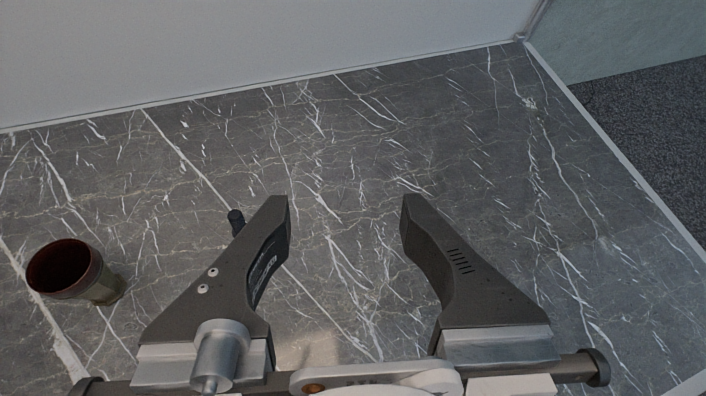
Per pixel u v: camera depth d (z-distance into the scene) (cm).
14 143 56.1
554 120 73.3
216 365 10.3
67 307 45.8
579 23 159.8
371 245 55.0
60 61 51.9
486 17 76.3
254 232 16.0
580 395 48.1
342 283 51.6
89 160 56.2
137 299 47.2
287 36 62.3
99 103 59.9
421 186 61.4
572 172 67.1
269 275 17.0
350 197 58.7
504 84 76.9
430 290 52.7
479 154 66.5
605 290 56.1
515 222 60.2
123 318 45.9
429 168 63.5
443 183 62.3
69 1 46.1
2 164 54.1
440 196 60.9
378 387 9.6
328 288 51.0
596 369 12.7
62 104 57.6
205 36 56.8
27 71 51.4
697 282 58.8
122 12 49.4
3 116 55.7
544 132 71.3
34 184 53.2
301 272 51.6
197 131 61.3
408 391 9.8
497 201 61.8
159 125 61.0
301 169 60.2
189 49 57.7
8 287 46.1
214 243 52.2
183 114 62.7
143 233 51.6
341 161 61.9
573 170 67.4
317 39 65.1
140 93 61.2
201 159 58.8
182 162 58.0
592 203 64.1
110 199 53.5
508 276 55.3
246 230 16.1
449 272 15.3
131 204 53.5
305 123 65.1
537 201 62.9
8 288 46.0
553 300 54.2
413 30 71.8
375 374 10.3
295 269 51.7
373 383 10.6
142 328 45.6
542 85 78.2
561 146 70.0
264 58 64.4
